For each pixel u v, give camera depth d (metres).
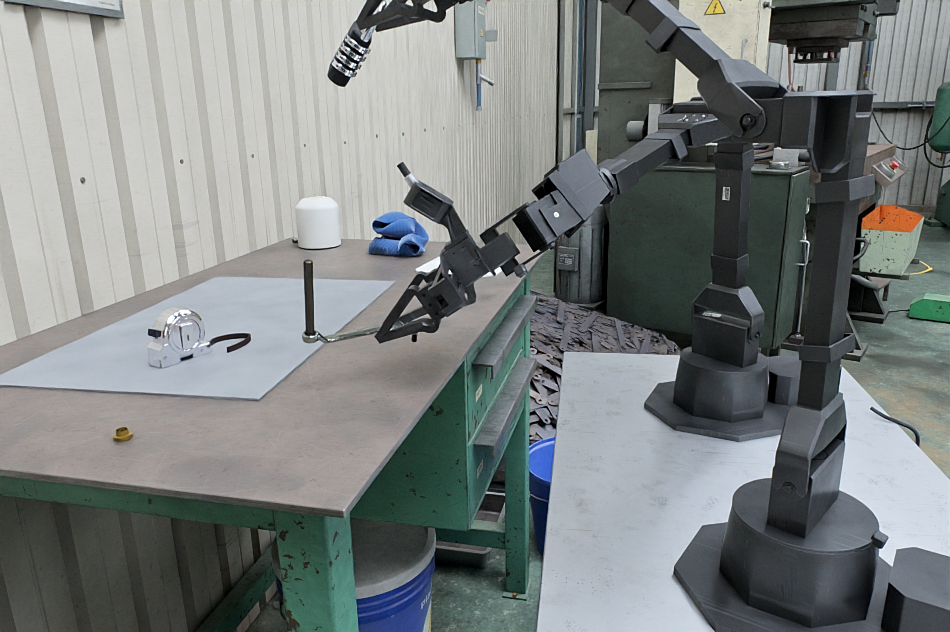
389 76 2.359
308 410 0.747
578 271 3.526
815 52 3.435
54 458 0.654
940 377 3.071
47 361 0.897
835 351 0.599
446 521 1.153
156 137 1.280
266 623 1.685
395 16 0.727
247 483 0.605
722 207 0.989
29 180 1.027
